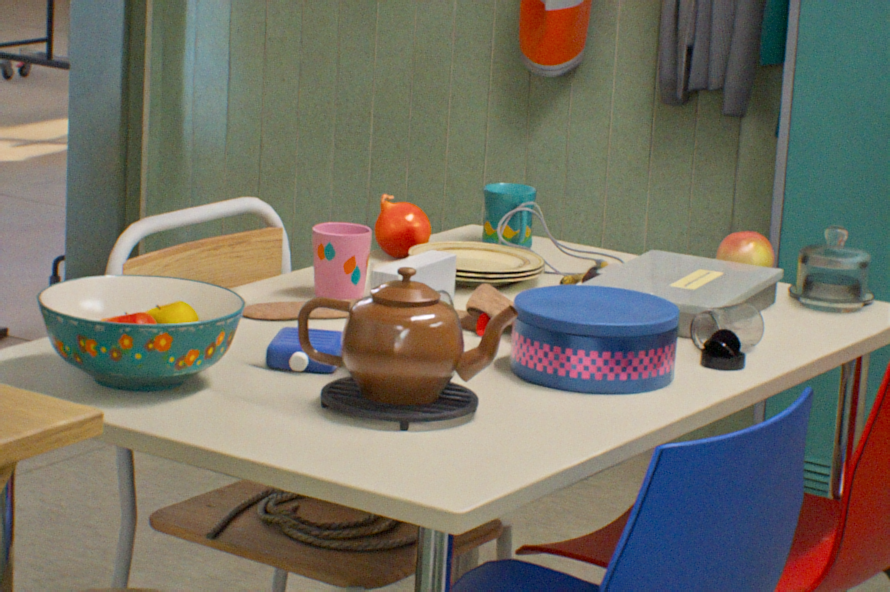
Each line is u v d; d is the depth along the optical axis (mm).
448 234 3907
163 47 6055
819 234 4730
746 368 3238
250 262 3617
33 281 6606
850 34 4632
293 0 5831
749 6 5081
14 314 6268
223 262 3576
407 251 3700
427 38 5653
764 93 5235
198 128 6038
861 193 4672
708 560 2779
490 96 5590
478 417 2956
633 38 5377
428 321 2894
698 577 2775
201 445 2789
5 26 11027
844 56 4646
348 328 2923
